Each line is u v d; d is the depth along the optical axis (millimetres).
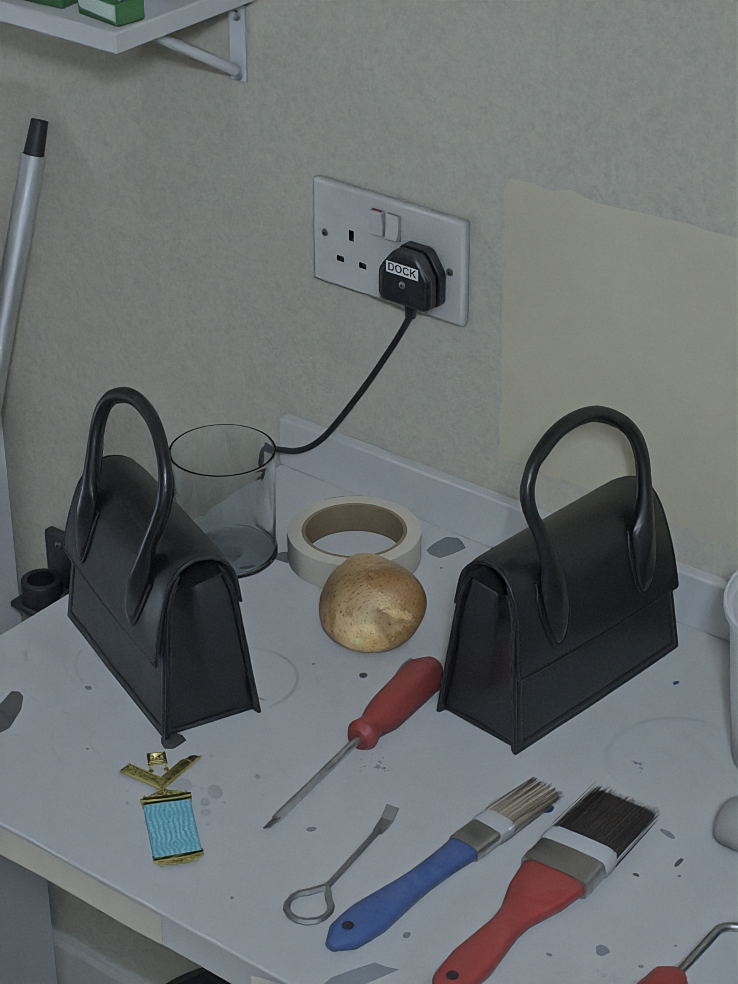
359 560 1655
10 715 1590
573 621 1540
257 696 1583
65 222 1963
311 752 1551
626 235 1587
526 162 1619
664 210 1560
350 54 1681
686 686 1616
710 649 1656
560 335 1662
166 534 1540
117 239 1930
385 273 1701
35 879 2367
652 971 1329
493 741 1561
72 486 2111
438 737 1566
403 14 1634
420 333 1752
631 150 1557
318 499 1845
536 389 1698
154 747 1557
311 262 1795
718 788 1515
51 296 2017
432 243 1692
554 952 1377
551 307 1656
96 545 1602
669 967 1330
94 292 1977
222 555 1532
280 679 1626
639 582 1581
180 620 1537
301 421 1865
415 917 1405
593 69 1549
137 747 1557
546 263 1642
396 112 1676
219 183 1824
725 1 1463
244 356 1889
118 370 2000
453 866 1432
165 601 1519
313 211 1757
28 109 1933
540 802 1487
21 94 1931
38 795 1512
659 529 1594
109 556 1583
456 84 1630
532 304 1667
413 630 1637
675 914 1407
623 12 1515
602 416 1528
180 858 1448
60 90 1898
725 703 1598
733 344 1567
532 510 1488
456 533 1796
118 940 2382
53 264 1997
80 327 2009
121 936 2375
